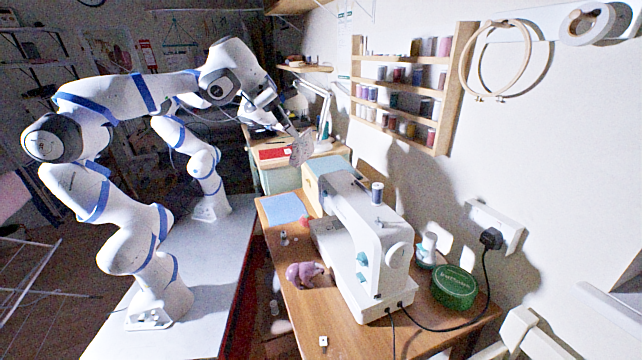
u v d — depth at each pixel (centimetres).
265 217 110.1
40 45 218.9
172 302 86.2
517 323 60.6
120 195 72.4
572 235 51.9
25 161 217.5
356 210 64.9
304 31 169.4
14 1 203.2
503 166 62.4
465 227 73.0
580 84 46.1
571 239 52.3
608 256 47.3
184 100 113.2
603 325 50.2
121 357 78.1
